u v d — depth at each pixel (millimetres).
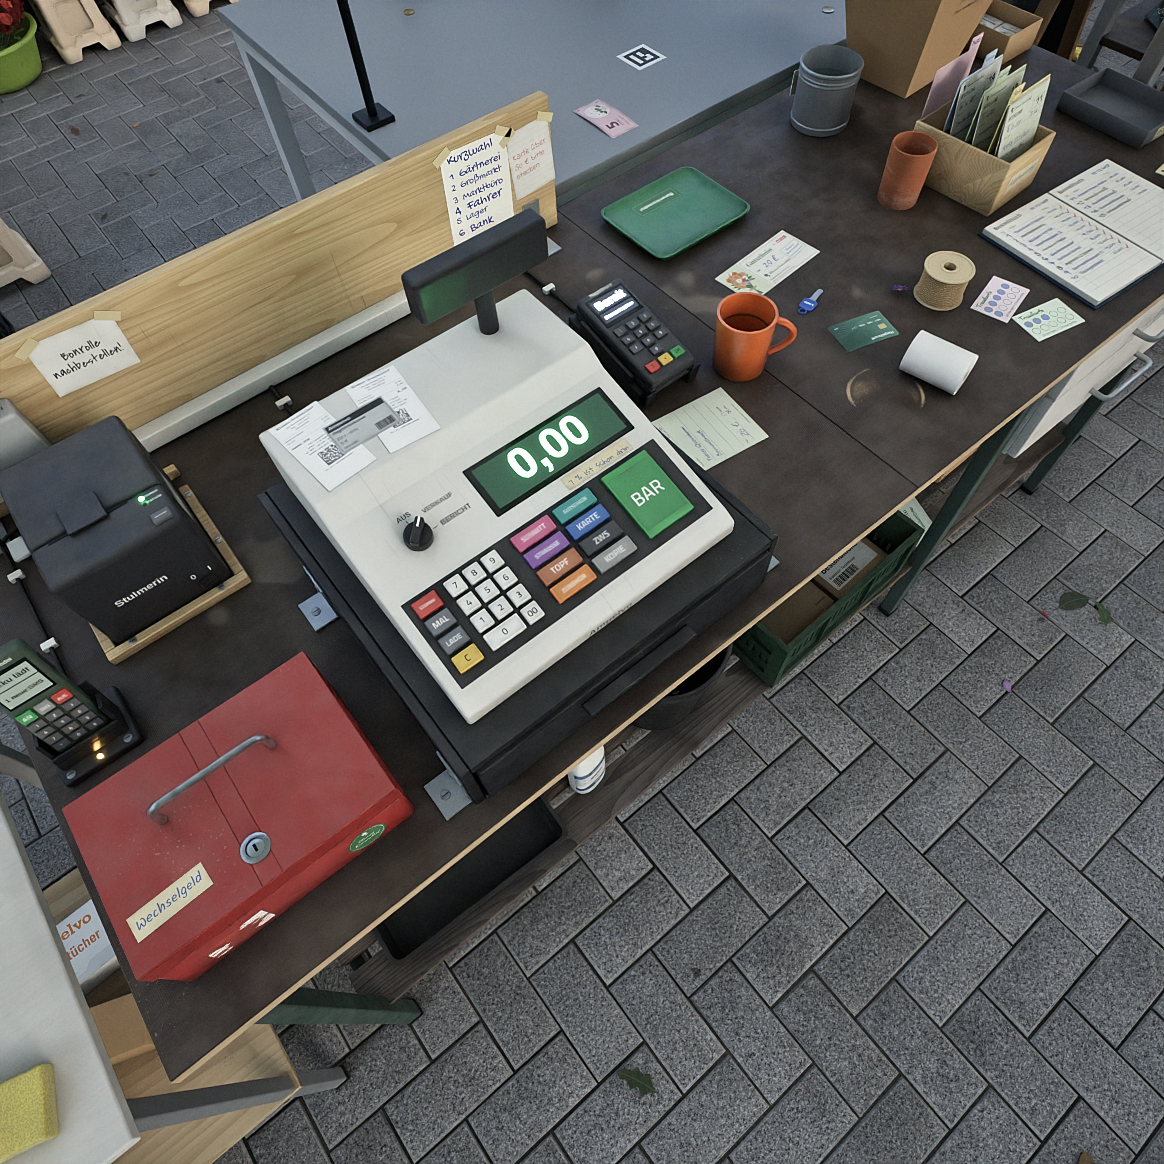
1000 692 1744
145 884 666
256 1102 1071
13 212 2782
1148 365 1376
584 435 803
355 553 734
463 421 783
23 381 888
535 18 1628
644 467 795
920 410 1023
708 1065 1404
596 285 1169
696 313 1130
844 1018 1434
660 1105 1376
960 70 1196
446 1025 1450
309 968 710
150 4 3359
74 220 2745
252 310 1009
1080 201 1211
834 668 1787
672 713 1368
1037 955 1475
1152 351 2251
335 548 815
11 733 1774
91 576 786
